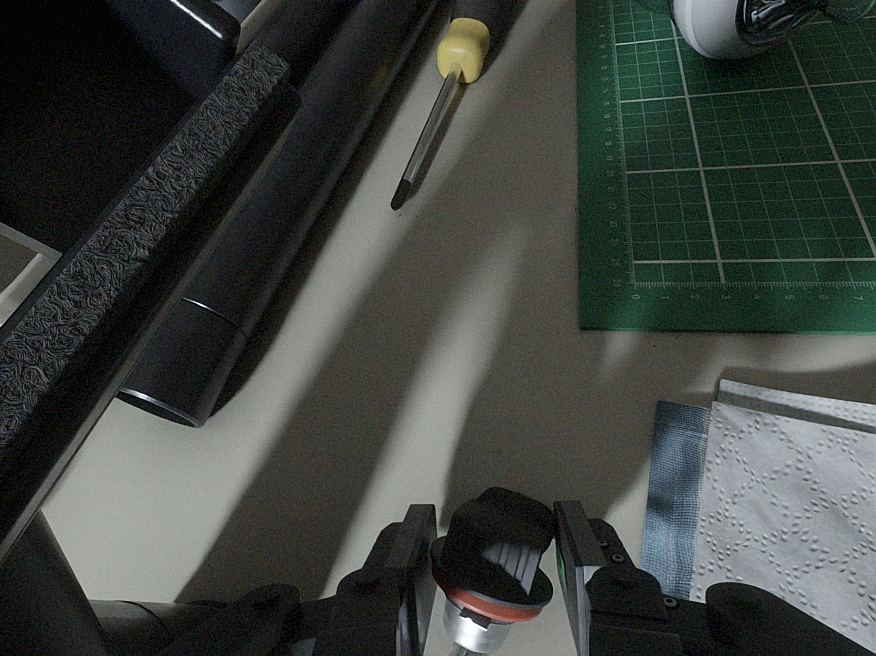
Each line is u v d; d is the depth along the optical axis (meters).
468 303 0.190
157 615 0.110
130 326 0.058
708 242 0.182
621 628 0.069
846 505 0.128
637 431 0.153
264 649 0.082
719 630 0.079
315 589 0.146
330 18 0.281
